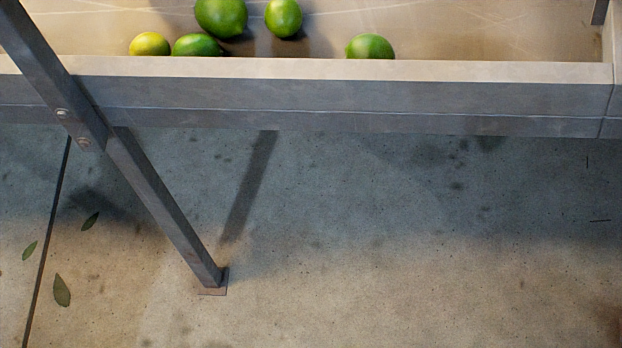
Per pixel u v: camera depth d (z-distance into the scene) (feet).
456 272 5.762
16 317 5.985
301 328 5.735
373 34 3.610
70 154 6.424
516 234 5.816
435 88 3.445
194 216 6.125
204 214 6.122
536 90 3.394
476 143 6.098
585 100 3.426
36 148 6.476
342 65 3.473
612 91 3.359
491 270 5.741
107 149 4.205
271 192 6.129
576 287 5.636
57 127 6.524
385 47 3.582
